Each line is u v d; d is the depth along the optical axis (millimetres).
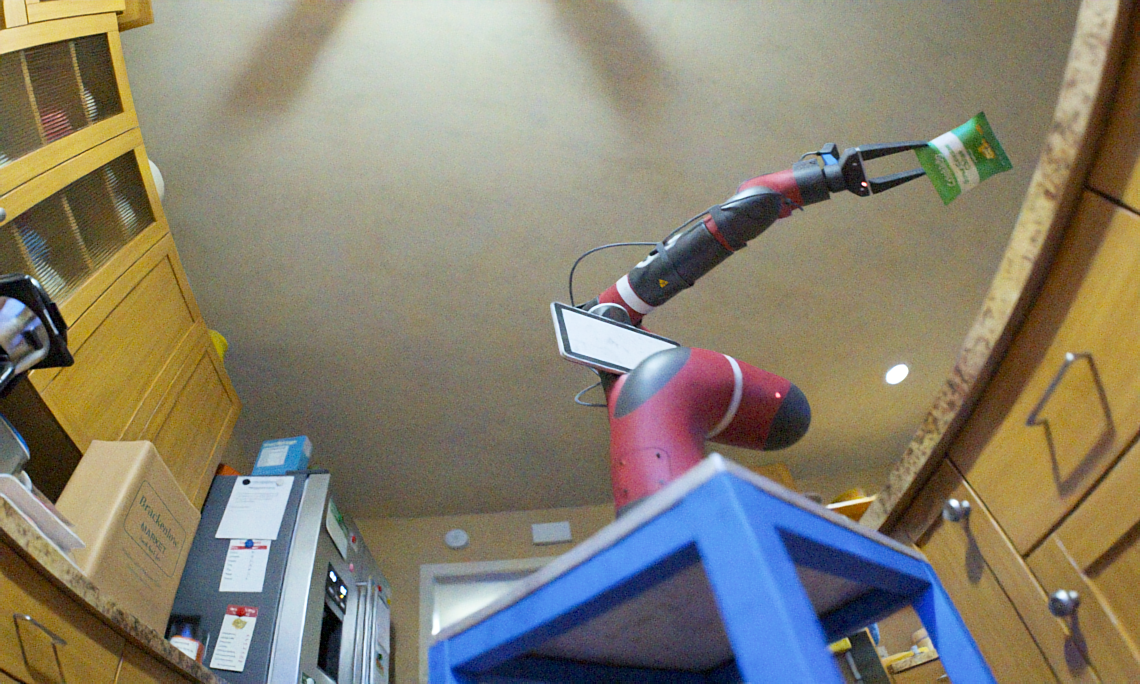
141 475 938
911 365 2816
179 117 1489
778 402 757
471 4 1455
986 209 2194
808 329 2526
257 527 1515
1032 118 1888
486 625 466
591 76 1670
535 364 2433
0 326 590
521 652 456
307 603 1329
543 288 2189
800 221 2137
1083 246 399
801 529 384
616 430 698
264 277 1956
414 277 2071
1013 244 467
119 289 1185
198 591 1299
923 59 1701
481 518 3071
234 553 1428
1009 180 2098
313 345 2197
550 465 2889
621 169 1907
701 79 1715
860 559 433
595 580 399
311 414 2441
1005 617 501
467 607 3896
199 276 1895
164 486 1024
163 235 1403
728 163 1937
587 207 1988
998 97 1816
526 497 3045
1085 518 404
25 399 861
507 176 1866
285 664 1161
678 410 688
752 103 1789
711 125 1832
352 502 2897
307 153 1683
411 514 3026
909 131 1906
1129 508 353
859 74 1736
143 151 1250
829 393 2849
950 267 2397
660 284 1008
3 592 483
